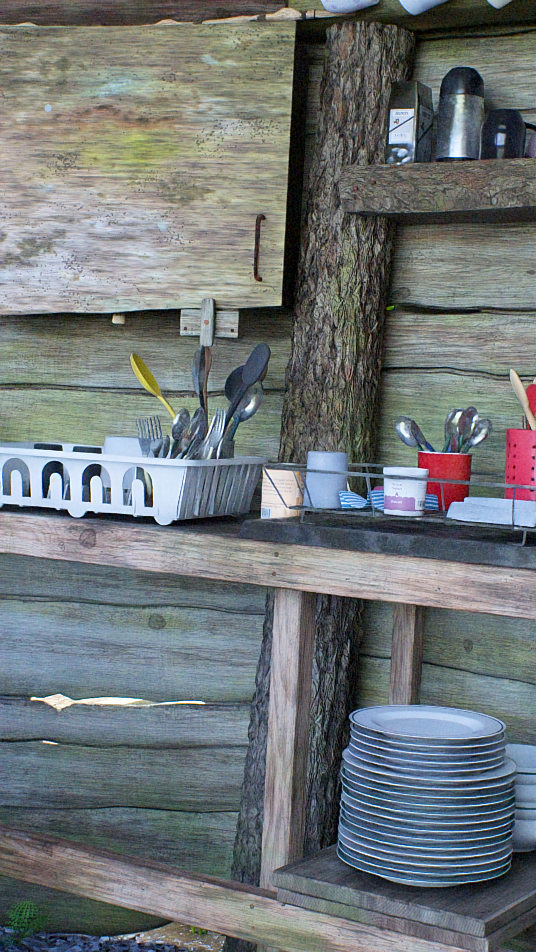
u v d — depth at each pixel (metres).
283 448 2.994
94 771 3.236
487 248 2.927
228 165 2.859
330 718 2.971
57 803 3.258
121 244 2.908
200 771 3.189
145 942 3.254
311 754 2.955
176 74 2.874
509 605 2.241
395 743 2.423
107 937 3.259
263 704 2.988
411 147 2.811
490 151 2.704
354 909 2.379
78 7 2.970
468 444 2.660
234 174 2.858
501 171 2.675
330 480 2.544
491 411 2.930
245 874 2.993
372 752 2.409
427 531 2.540
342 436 2.927
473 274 2.941
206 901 2.529
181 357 3.162
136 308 2.907
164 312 3.171
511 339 2.905
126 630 3.211
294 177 3.002
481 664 2.948
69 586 3.233
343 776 2.500
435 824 2.393
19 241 2.951
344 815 2.460
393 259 3.030
